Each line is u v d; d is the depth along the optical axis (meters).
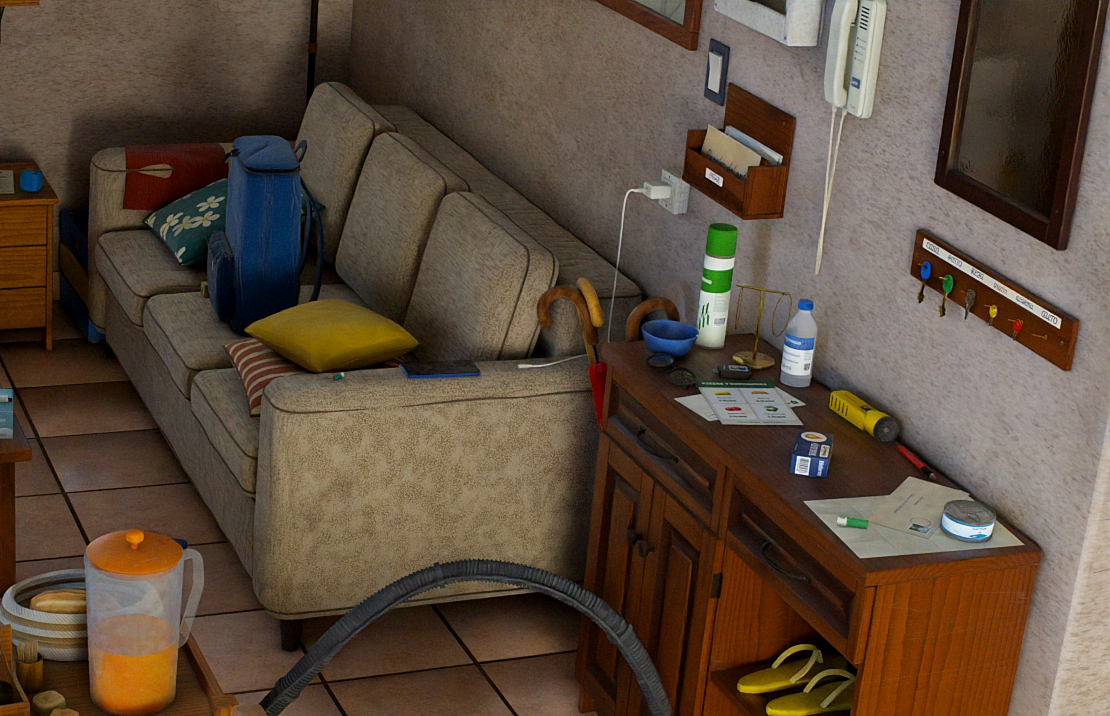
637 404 4.017
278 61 6.368
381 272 5.139
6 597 2.941
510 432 4.465
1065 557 3.368
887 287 3.799
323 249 5.026
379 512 4.412
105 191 5.704
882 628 3.335
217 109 6.348
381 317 4.650
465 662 4.540
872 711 3.392
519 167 5.301
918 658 3.389
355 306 4.710
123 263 5.481
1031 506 3.444
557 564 4.636
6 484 4.325
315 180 5.606
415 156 5.151
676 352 4.025
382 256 5.144
